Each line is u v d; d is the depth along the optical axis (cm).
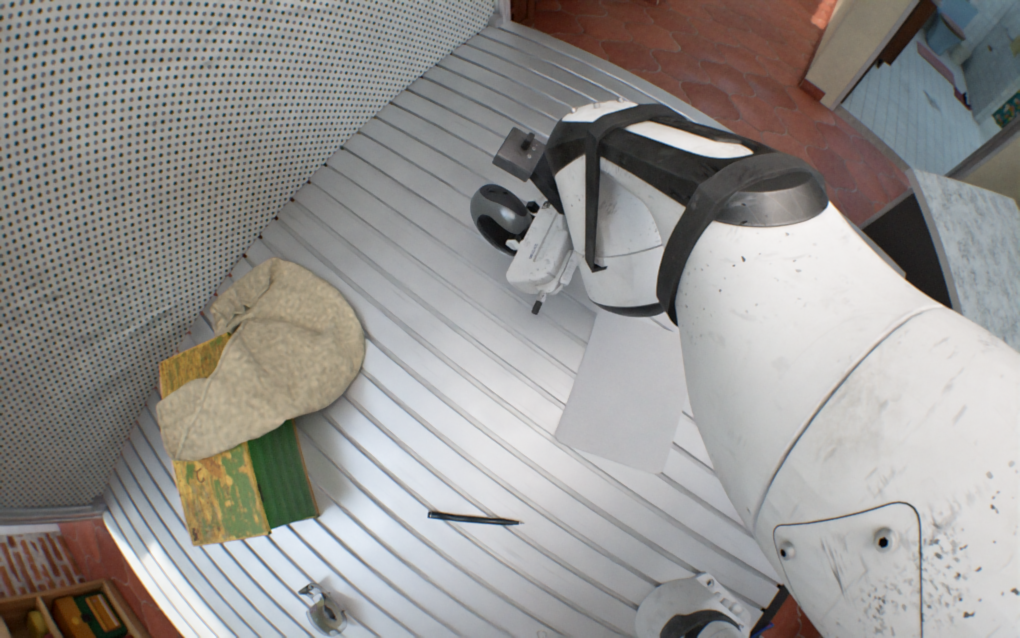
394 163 76.1
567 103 80.4
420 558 56.9
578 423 62.6
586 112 26.7
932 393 6.2
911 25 152.4
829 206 12.4
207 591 52.4
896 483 6.0
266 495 46.5
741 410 11.3
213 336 66.4
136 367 56.6
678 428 62.6
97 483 53.4
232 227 64.5
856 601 5.9
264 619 52.1
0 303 24.2
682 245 14.5
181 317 63.2
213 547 55.2
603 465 61.1
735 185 12.6
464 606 55.2
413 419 63.0
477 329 67.0
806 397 9.2
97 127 29.9
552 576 56.3
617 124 21.7
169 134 41.8
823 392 8.8
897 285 9.5
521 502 59.6
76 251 35.5
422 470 60.8
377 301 68.3
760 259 11.9
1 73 12.0
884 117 185.6
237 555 55.2
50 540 98.7
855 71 150.4
